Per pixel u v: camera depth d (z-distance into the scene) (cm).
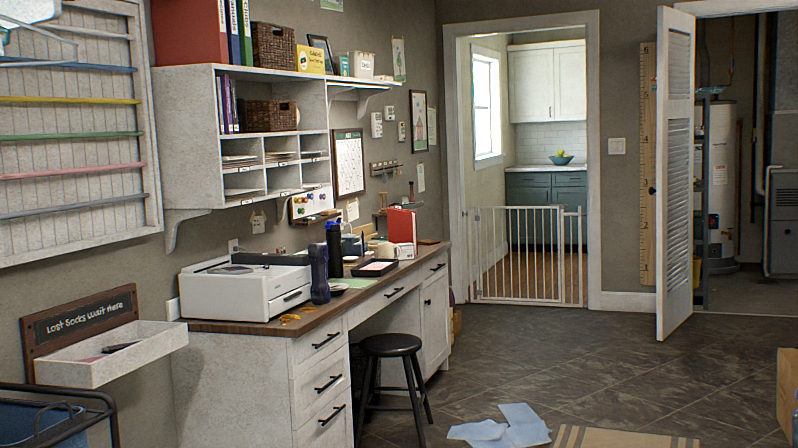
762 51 644.2
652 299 538.9
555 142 828.6
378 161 456.1
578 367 429.6
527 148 840.3
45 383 213.2
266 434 263.2
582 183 766.6
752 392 382.1
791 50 613.0
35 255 208.9
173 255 274.4
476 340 490.5
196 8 256.2
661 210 458.4
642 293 541.6
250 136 272.8
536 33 820.4
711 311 536.8
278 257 289.4
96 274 238.6
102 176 239.2
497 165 762.5
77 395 181.4
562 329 507.2
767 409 360.2
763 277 636.6
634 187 533.9
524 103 803.6
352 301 295.2
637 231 537.3
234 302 264.3
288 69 303.9
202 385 270.0
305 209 368.3
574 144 821.7
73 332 227.5
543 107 797.2
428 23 551.0
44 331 217.3
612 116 532.4
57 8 169.7
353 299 296.1
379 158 462.0
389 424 360.3
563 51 781.3
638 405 370.7
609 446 325.6
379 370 400.1
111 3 236.9
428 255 384.7
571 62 780.9
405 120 505.7
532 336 494.0
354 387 374.7
